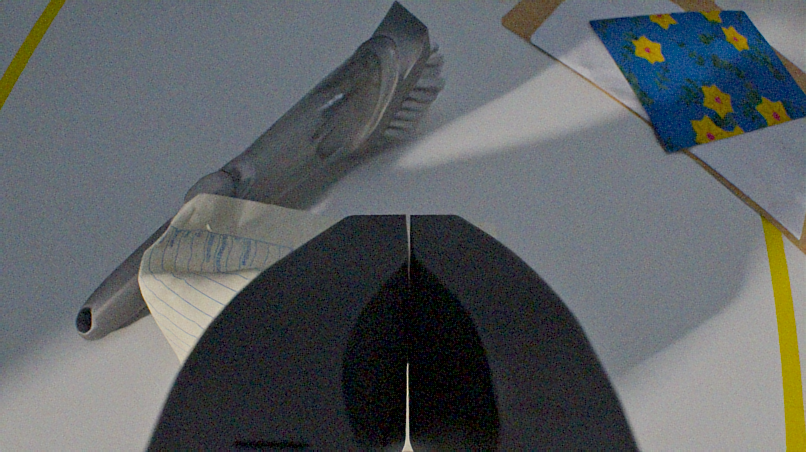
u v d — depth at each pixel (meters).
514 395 0.057
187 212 0.216
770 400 0.258
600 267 0.287
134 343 0.250
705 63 0.364
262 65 0.330
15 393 0.230
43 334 0.246
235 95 0.319
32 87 0.314
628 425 0.053
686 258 0.294
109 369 0.243
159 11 0.348
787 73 0.375
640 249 0.294
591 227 0.298
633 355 0.267
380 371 0.091
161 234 0.235
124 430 0.231
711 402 0.257
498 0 0.373
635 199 0.308
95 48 0.331
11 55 0.326
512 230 0.293
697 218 0.306
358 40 0.345
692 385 0.261
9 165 0.287
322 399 0.057
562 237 0.293
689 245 0.298
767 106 0.352
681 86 0.349
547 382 0.059
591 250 0.291
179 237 0.221
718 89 0.353
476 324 0.069
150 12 0.348
